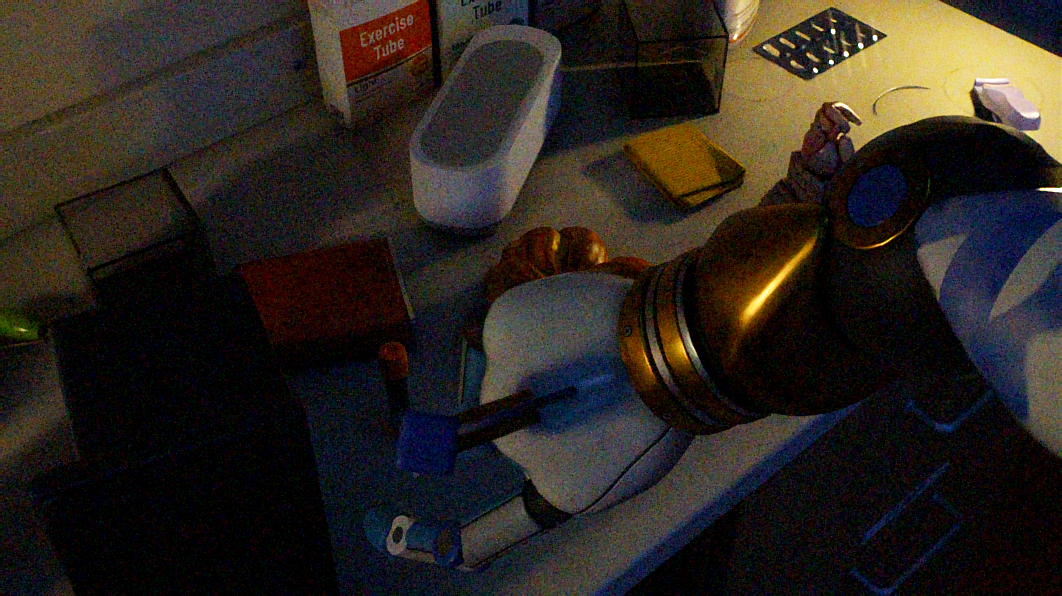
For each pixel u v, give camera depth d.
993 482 1.307
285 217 0.904
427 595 0.668
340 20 0.904
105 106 0.883
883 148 0.317
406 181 0.934
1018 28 1.990
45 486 0.436
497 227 0.881
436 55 1.010
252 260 0.869
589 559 0.685
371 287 0.815
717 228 0.360
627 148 0.949
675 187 0.907
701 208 0.908
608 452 0.394
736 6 1.028
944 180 0.301
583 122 0.989
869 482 0.975
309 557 0.529
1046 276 0.269
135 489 0.453
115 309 0.533
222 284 0.546
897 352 0.320
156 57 0.911
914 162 0.307
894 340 0.316
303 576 0.536
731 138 0.972
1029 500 1.751
